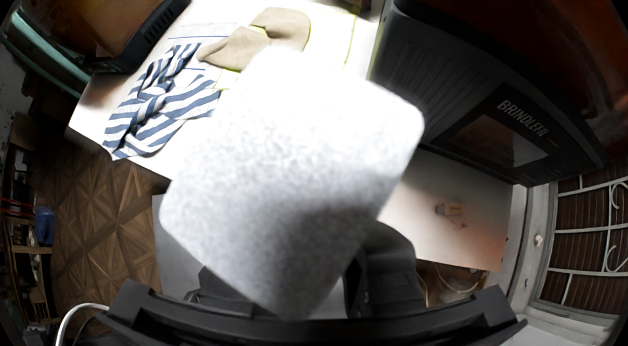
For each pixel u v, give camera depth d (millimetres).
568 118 83
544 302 431
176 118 321
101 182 1082
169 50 350
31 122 1010
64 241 990
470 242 265
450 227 273
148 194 1046
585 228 340
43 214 873
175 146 316
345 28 352
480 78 115
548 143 123
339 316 381
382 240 75
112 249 978
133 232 1001
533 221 621
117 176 1082
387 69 153
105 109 352
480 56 98
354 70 330
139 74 363
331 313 384
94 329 811
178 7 380
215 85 335
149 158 314
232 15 380
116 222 1017
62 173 1137
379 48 138
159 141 314
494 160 210
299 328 51
